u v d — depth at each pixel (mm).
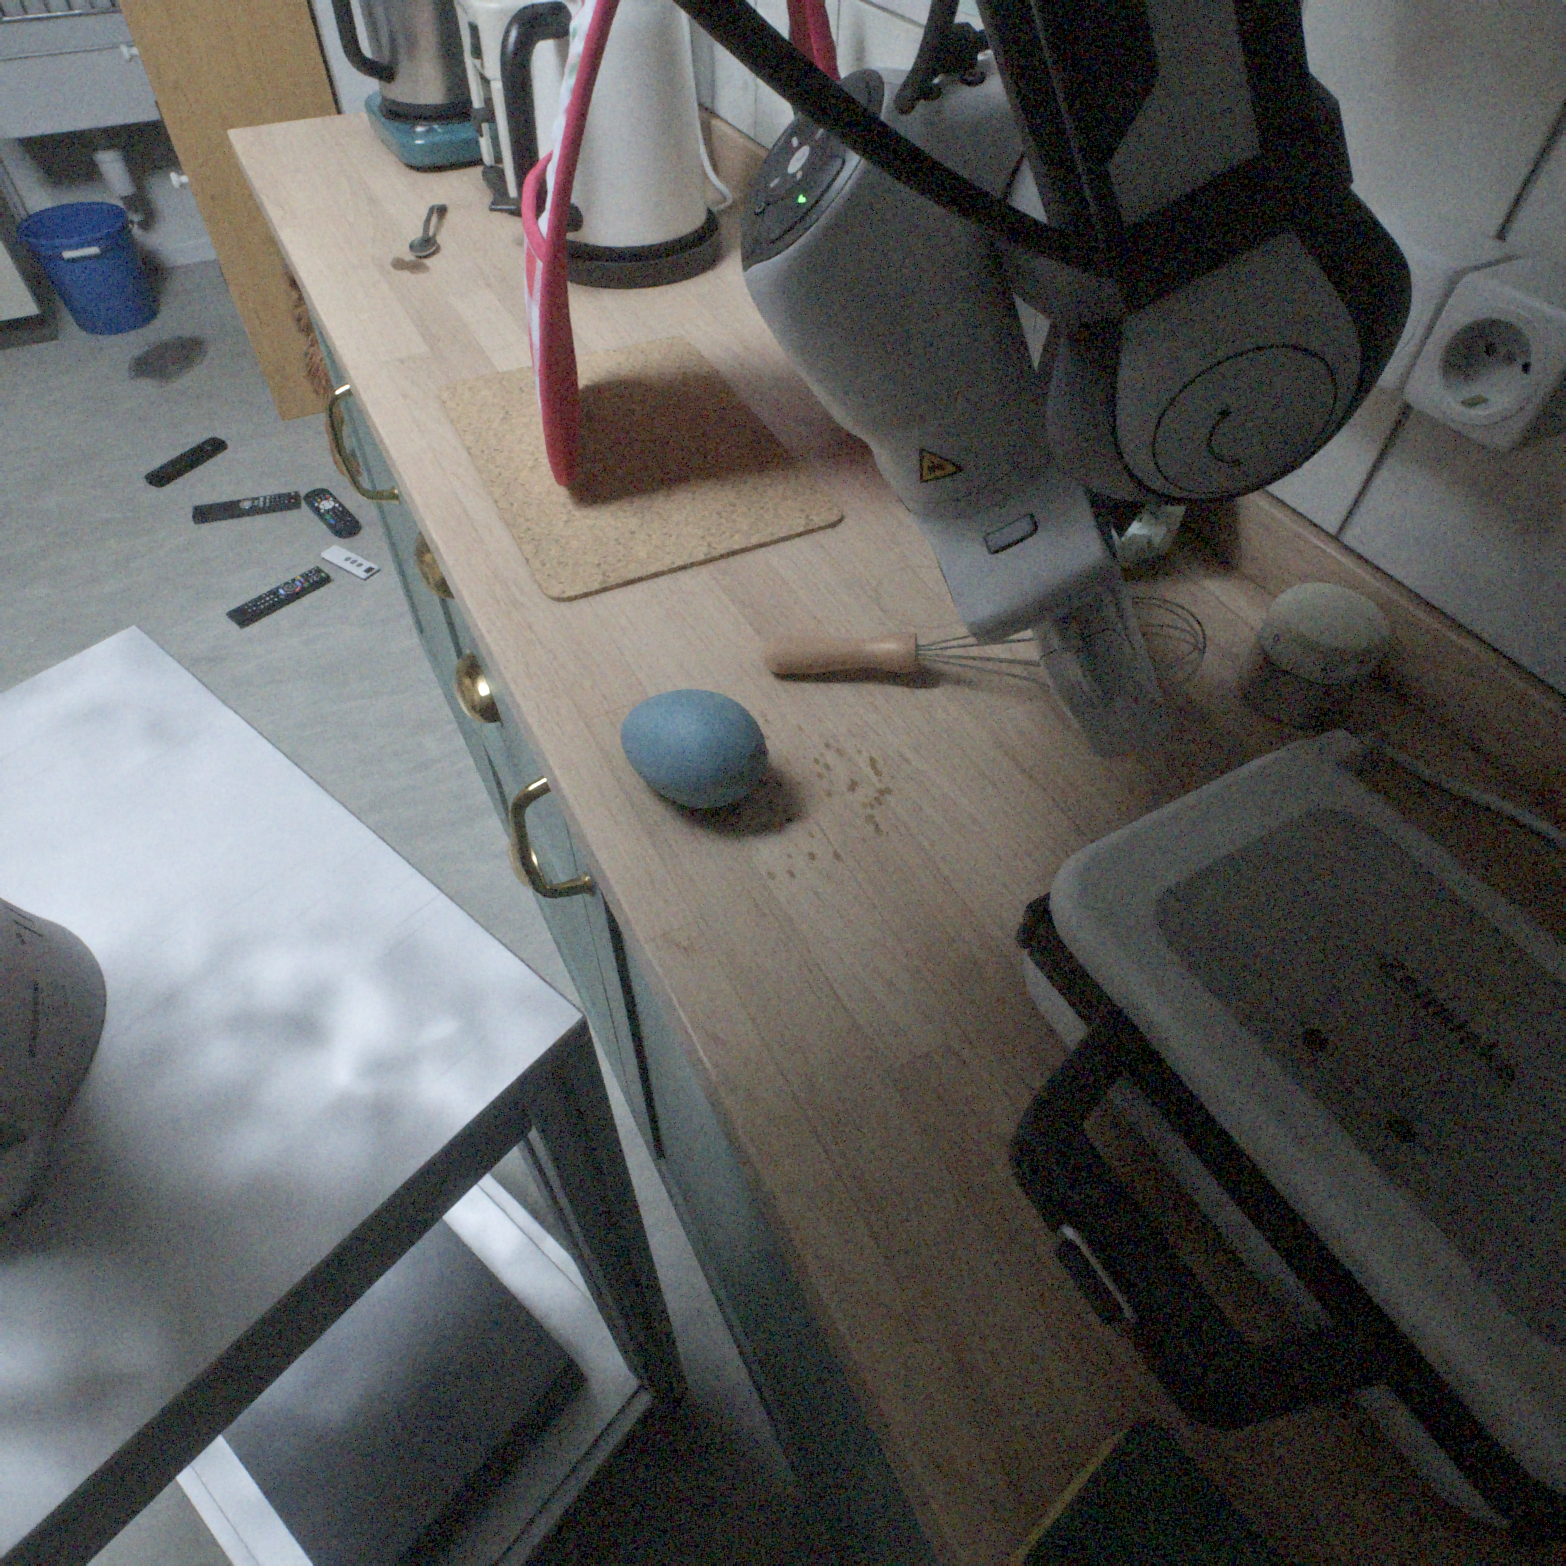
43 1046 388
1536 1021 347
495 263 938
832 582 638
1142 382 269
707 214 953
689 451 727
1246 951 363
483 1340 930
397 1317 941
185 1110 396
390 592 2018
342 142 1142
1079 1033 403
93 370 2575
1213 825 403
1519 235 453
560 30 773
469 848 1608
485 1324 939
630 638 600
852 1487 696
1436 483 526
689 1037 435
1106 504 413
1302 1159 317
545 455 721
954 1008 445
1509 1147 318
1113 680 430
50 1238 364
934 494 407
